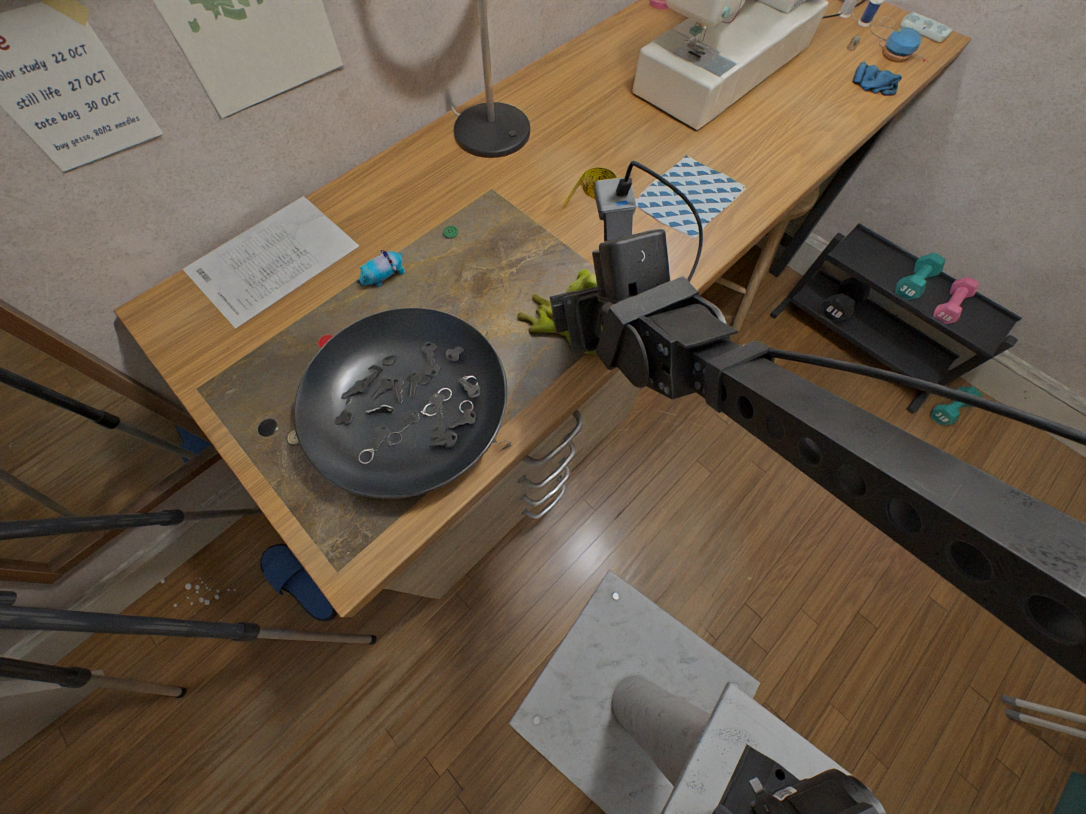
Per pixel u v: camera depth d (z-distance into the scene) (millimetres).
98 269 692
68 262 660
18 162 559
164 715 1139
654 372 379
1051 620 168
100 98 571
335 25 700
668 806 506
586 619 1213
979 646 1197
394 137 895
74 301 697
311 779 1086
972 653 1191
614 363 430
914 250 1390
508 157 863
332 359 638
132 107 596
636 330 387
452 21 824
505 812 1060
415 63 827
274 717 1137
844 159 889
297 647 1200
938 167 1221
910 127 1209
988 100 1075
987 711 1139
